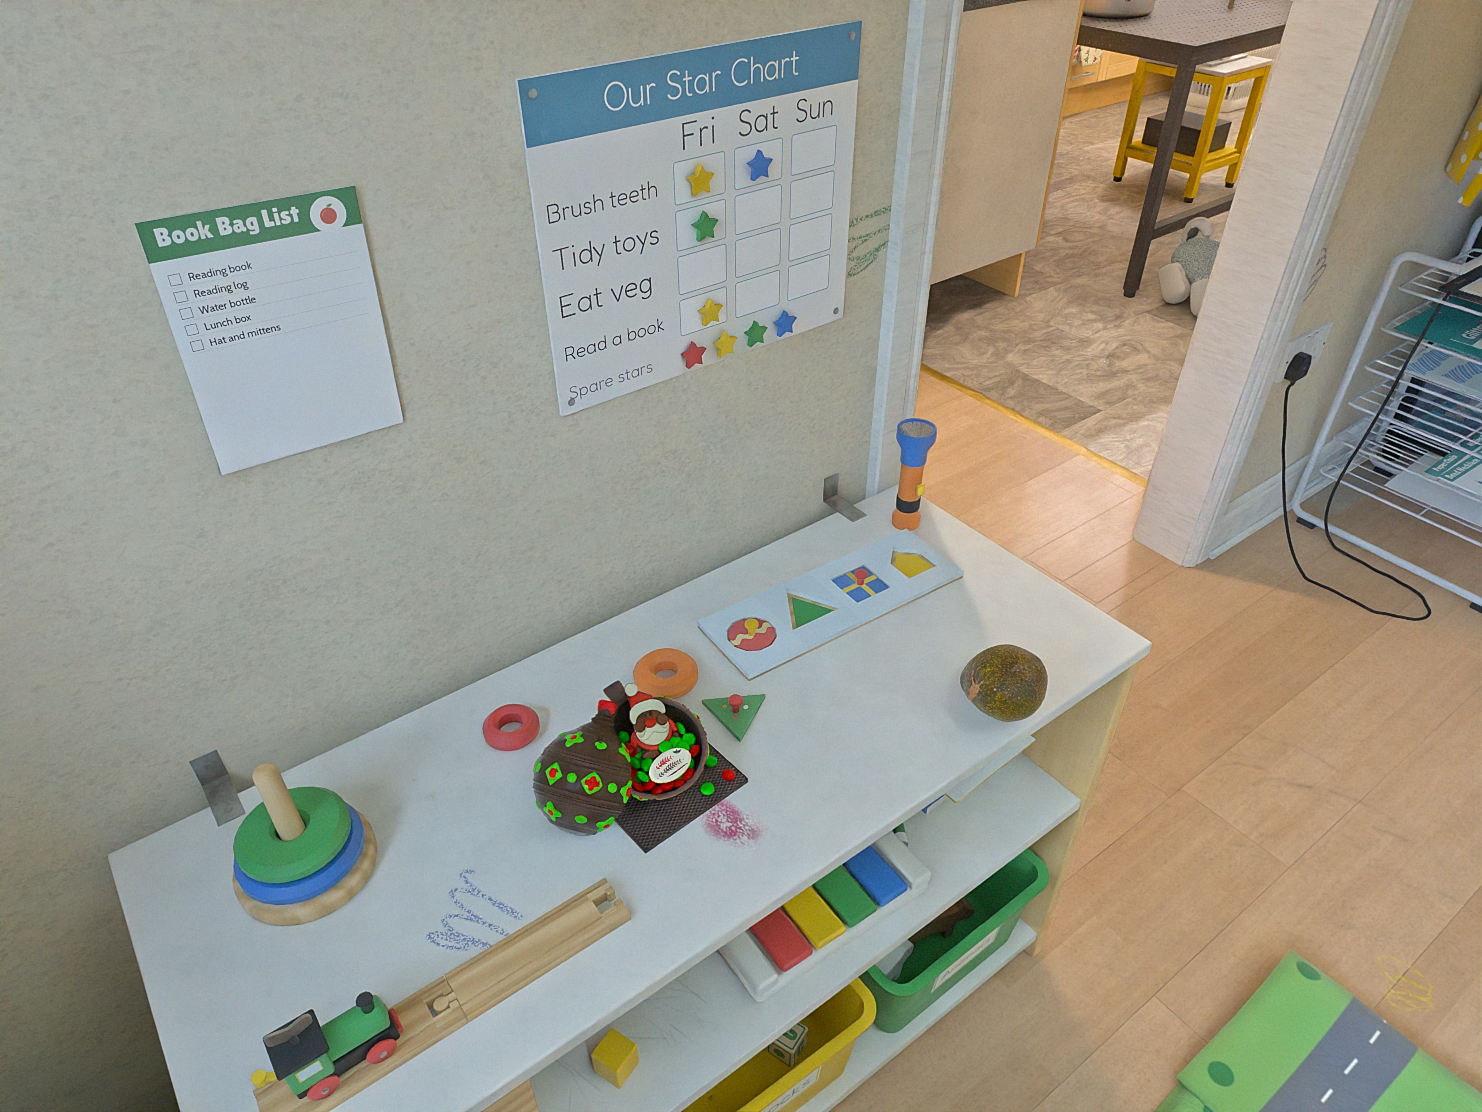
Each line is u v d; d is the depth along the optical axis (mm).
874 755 947
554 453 980
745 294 1018
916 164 1052
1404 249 2002
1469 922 1480
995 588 1136
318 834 814
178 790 916
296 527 854
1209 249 3061
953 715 985
